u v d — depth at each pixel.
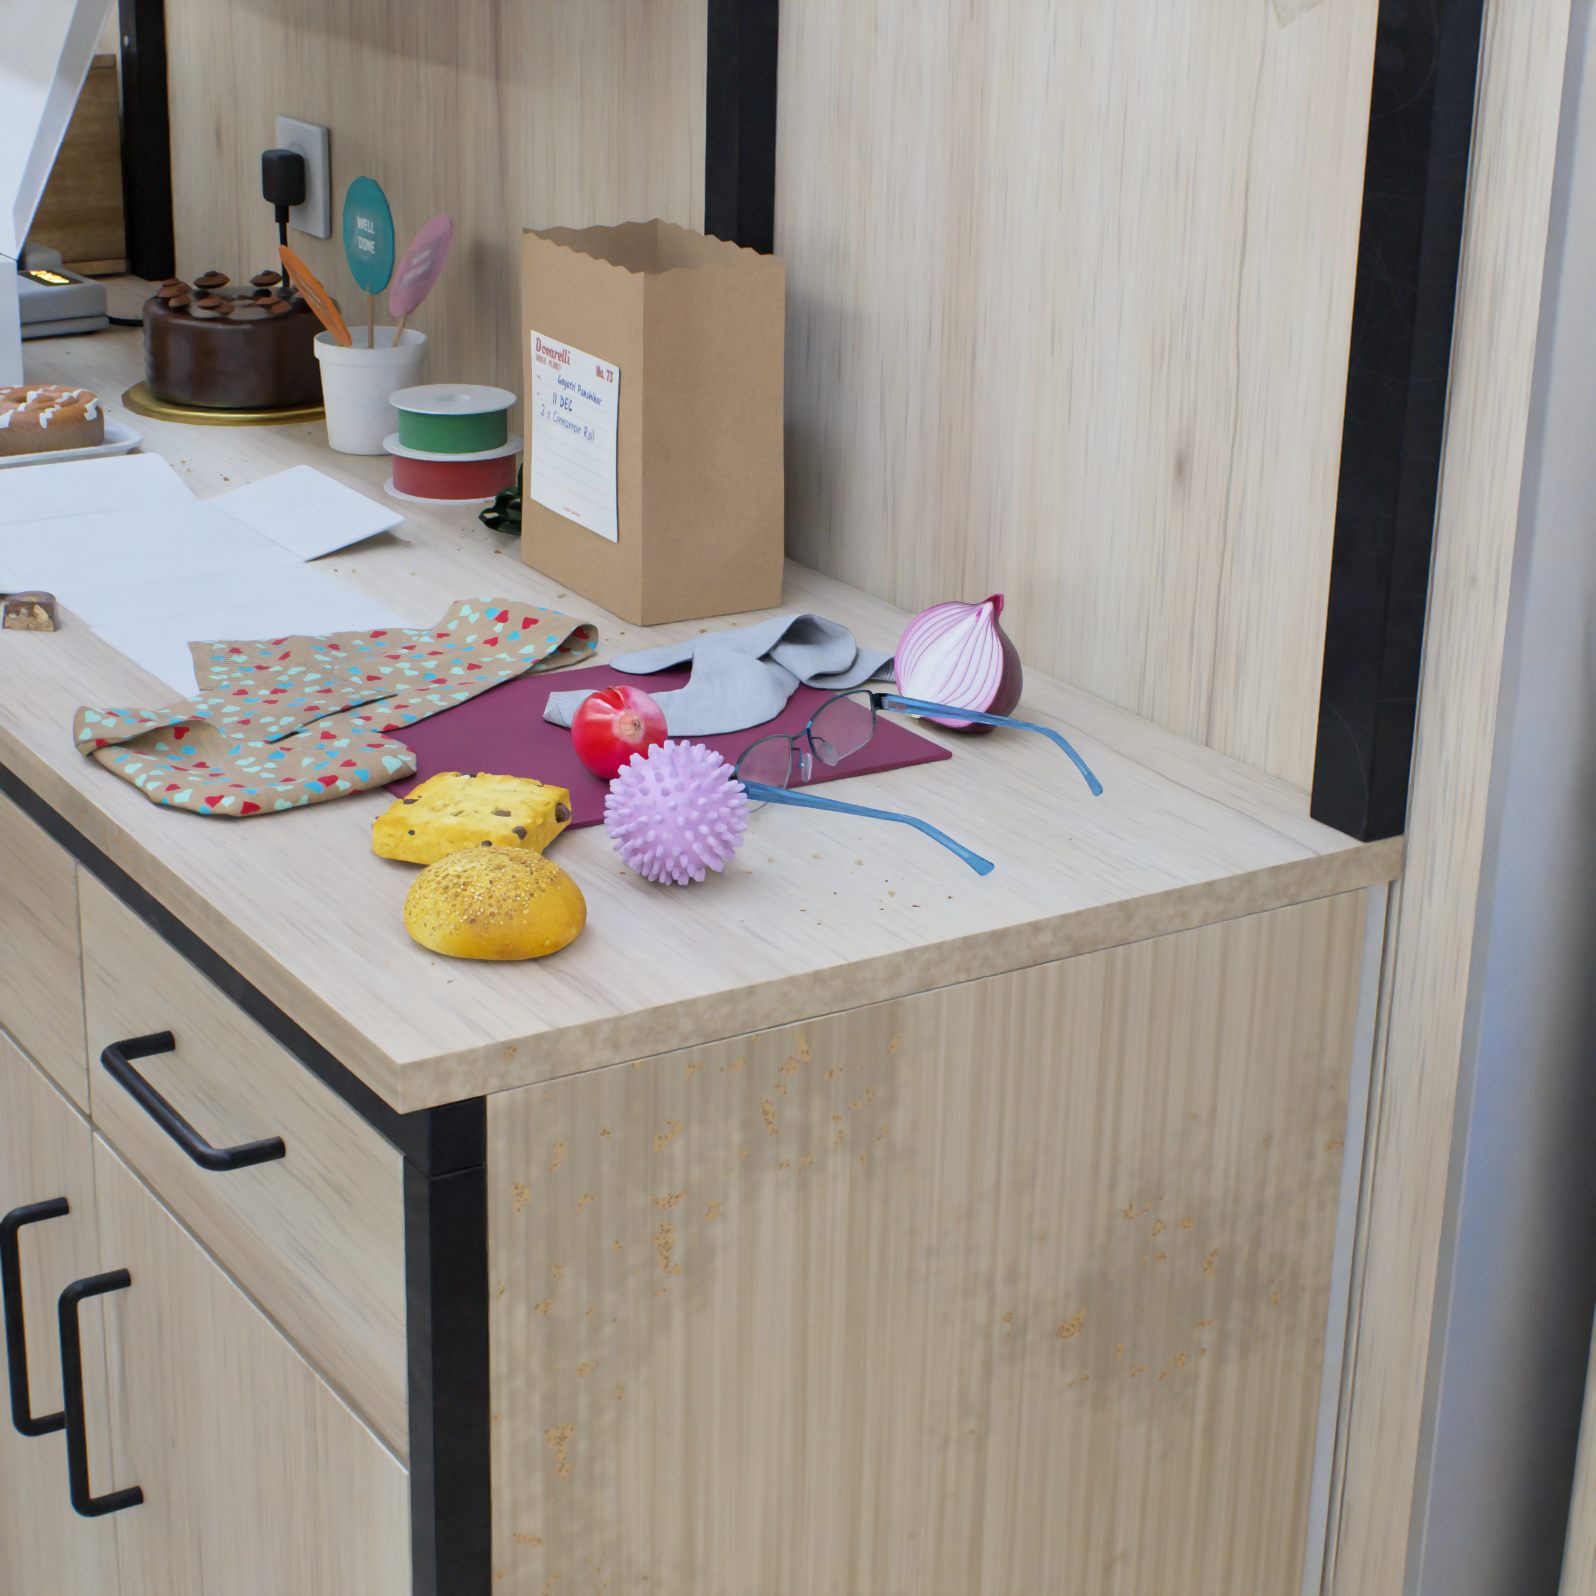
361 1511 1.351
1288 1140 1.485
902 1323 1.386
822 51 1.774
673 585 1.751
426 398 2.008
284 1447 1.422
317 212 2.383
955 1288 1.397
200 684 1.621
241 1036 1.380
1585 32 1.287
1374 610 1.419
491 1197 1.243
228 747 1.518
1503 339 1.358
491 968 1.290
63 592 1.780
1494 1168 1.476
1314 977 1.460
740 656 1.628
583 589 1.800
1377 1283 1.536
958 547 1.741
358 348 2.074
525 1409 1.286
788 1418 1.366
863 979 1.313
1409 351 1.373
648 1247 1.294
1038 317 1.642
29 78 2.223
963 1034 1.353
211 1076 1.423
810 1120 1.321
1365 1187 1.532
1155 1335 1.477
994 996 1.356
